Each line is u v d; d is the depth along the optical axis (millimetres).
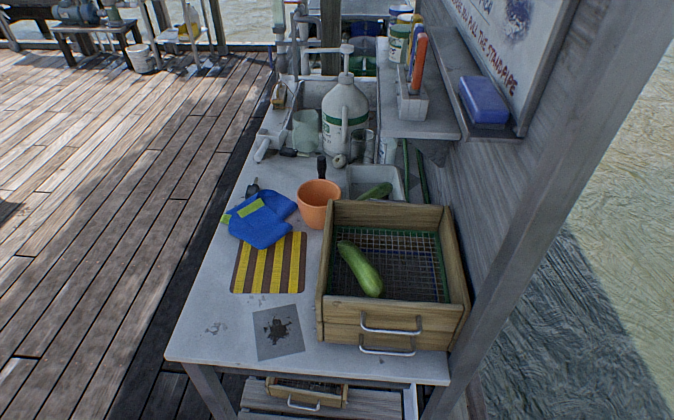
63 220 2401
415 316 672
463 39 812
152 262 2128
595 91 329
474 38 730
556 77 432
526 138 502
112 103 3634
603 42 321
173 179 2703
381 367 743
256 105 3531
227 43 4582
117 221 2385
